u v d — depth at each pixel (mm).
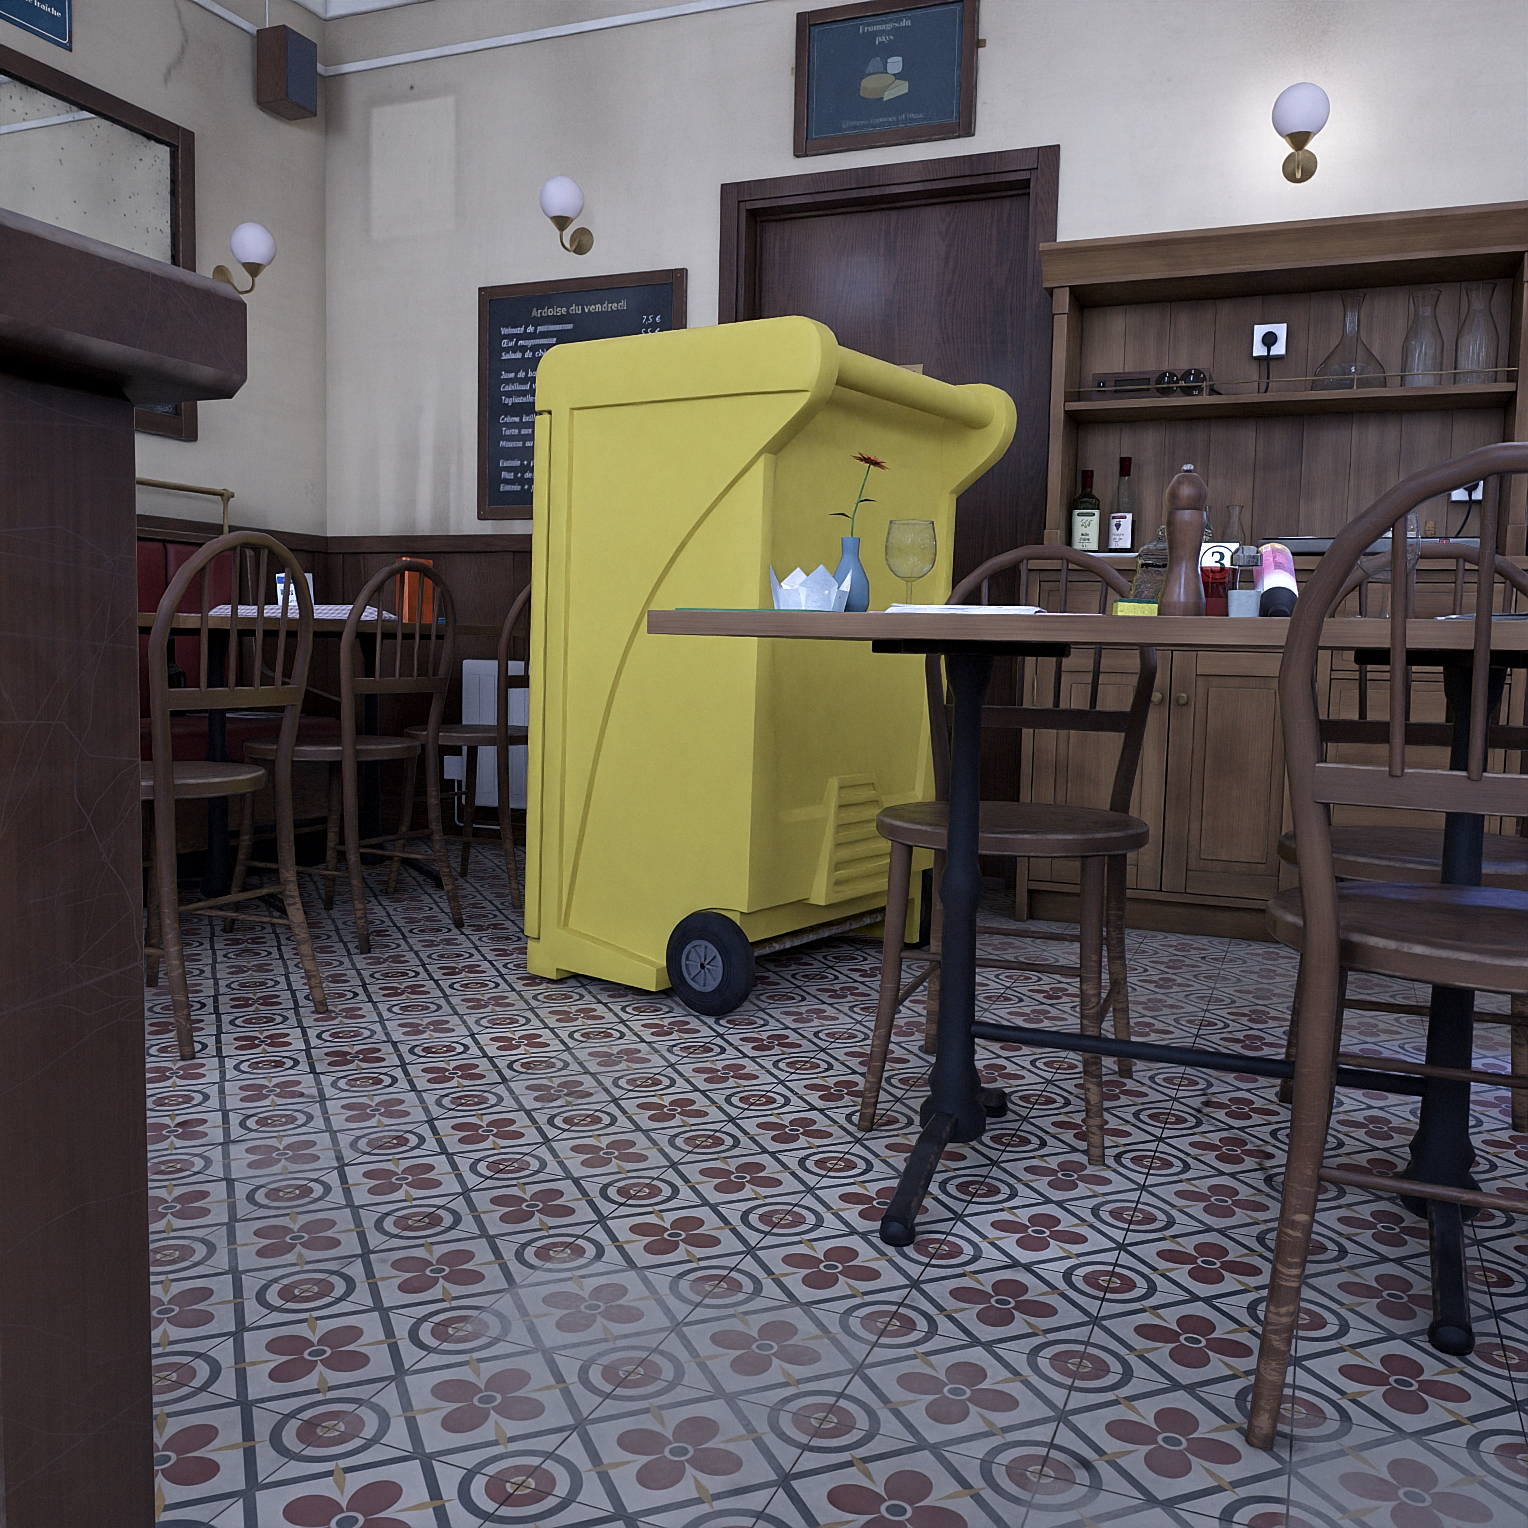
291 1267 1546
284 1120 2015
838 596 1765
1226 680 3379
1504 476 3427
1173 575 1581
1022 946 3313
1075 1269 1585
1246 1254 1634
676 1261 1584
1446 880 1605
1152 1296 1522
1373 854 1764
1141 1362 1379
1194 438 3779
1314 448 3664
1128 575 3443
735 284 4292
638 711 2722
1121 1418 1277
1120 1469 1197
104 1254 266
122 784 265
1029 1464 1202
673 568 2649
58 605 249
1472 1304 1517
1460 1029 1604
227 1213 1687
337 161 4850
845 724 2855
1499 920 1332
